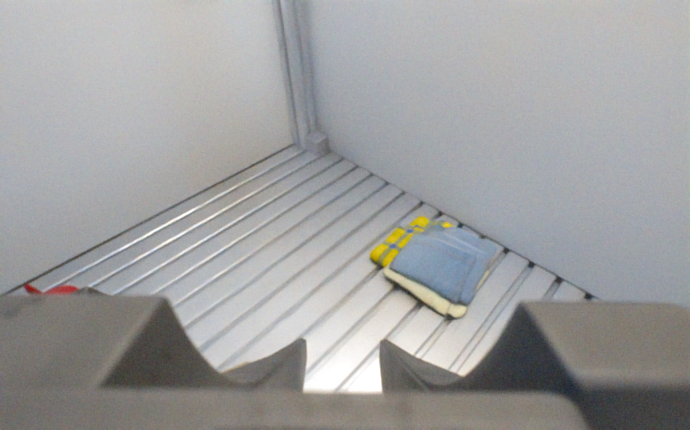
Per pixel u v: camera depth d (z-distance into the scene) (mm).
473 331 462
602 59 351
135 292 516
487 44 423
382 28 517
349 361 436
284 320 479
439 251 519
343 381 420
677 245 389
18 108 433
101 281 536
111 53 474
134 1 465
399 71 535
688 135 334
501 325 467
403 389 94
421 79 515
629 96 351
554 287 523
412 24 479
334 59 622
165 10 495
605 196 416
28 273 530
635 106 352
